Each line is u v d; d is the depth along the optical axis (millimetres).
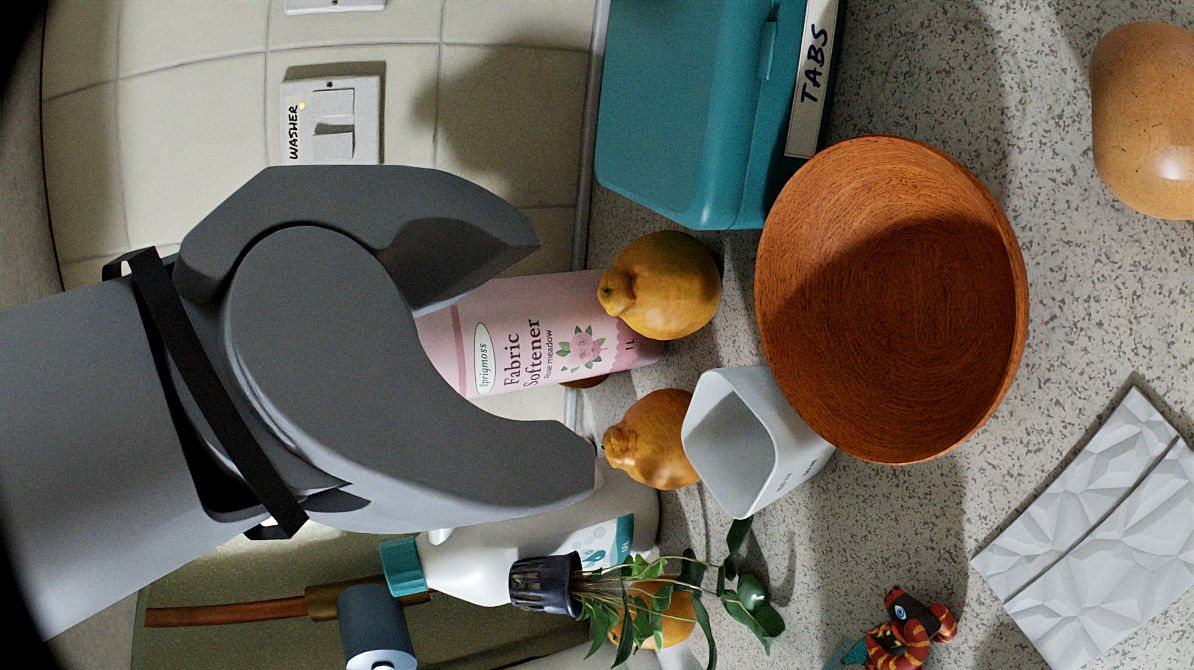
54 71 158
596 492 410
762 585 305
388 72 343
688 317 297
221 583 431
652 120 234
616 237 444
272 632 498
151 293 56
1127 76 73
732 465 267
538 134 434
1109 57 78
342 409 84
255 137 305
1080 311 136
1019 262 117
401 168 118
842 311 219
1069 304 140
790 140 216
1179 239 97
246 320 72
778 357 216
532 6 377
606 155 281
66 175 204
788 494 288
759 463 270
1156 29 64
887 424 185
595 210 475
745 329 308
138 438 53
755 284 218
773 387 235
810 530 273
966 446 184
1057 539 141
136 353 56
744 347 311
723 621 363
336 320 89
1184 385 98
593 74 425
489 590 361
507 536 359
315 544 489
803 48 197
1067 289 140
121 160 238
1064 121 129
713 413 272
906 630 175
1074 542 133
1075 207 132
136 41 205
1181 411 99
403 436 94
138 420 53
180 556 62
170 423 59
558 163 456
